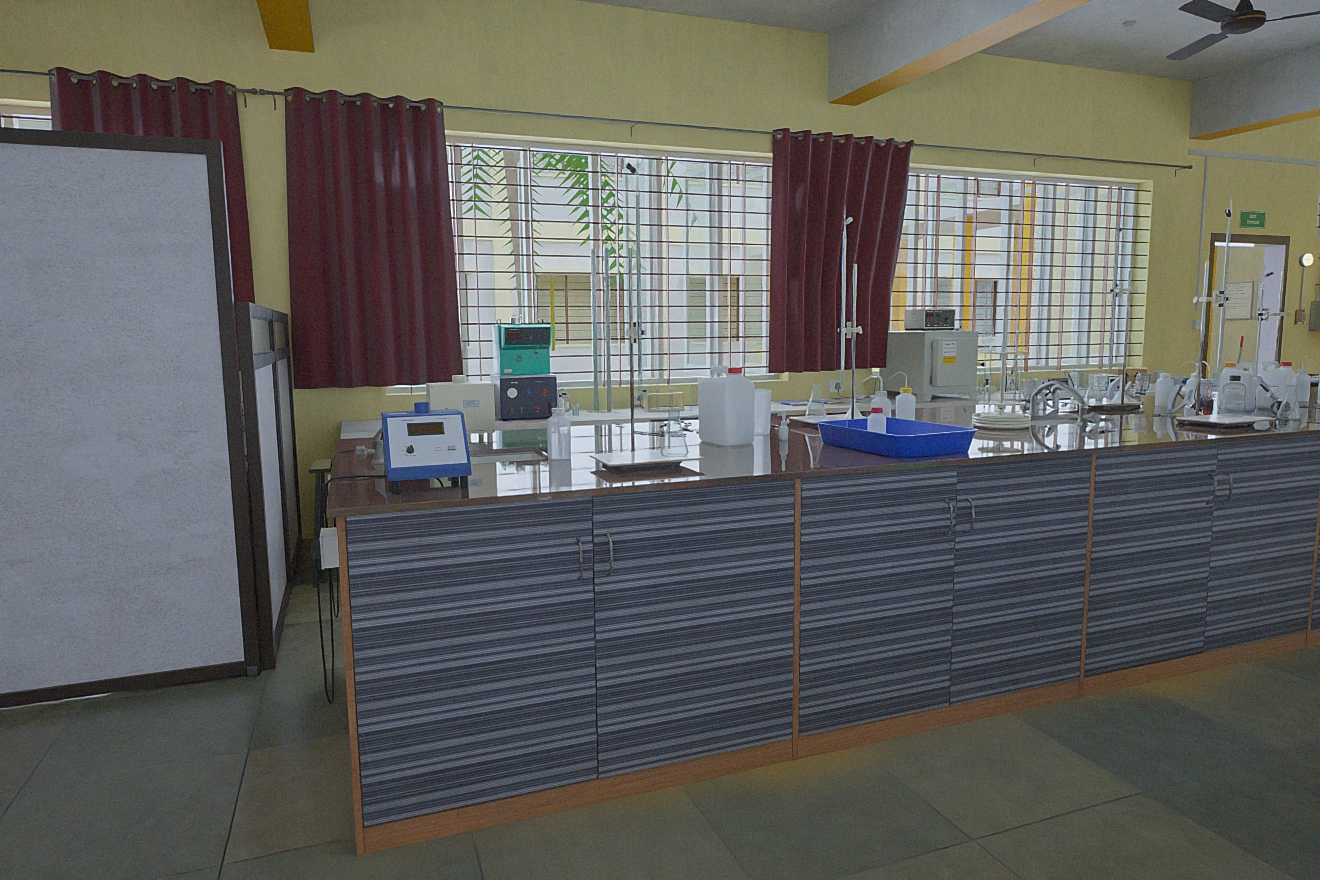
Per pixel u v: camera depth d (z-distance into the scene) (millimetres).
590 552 2200
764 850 2076
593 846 2100
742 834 2143
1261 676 3062
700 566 2320
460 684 2115
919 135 6544
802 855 2055
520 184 5512
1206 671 3110
